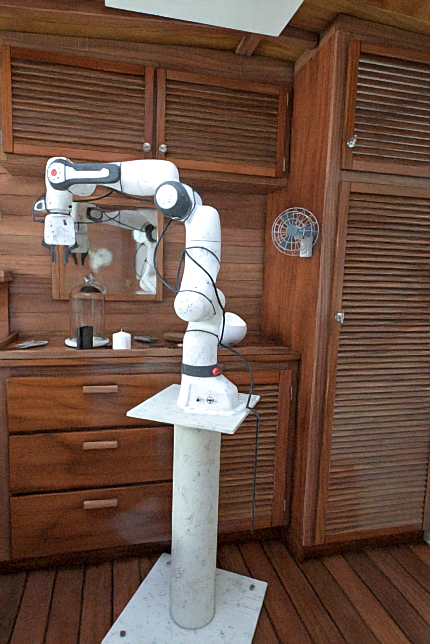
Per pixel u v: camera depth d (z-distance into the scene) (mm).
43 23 1462
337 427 1604
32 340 1786
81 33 1533
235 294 2095
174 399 1366
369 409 1623
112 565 1651
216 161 1714
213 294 1235
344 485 1645
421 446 1706
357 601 1503
